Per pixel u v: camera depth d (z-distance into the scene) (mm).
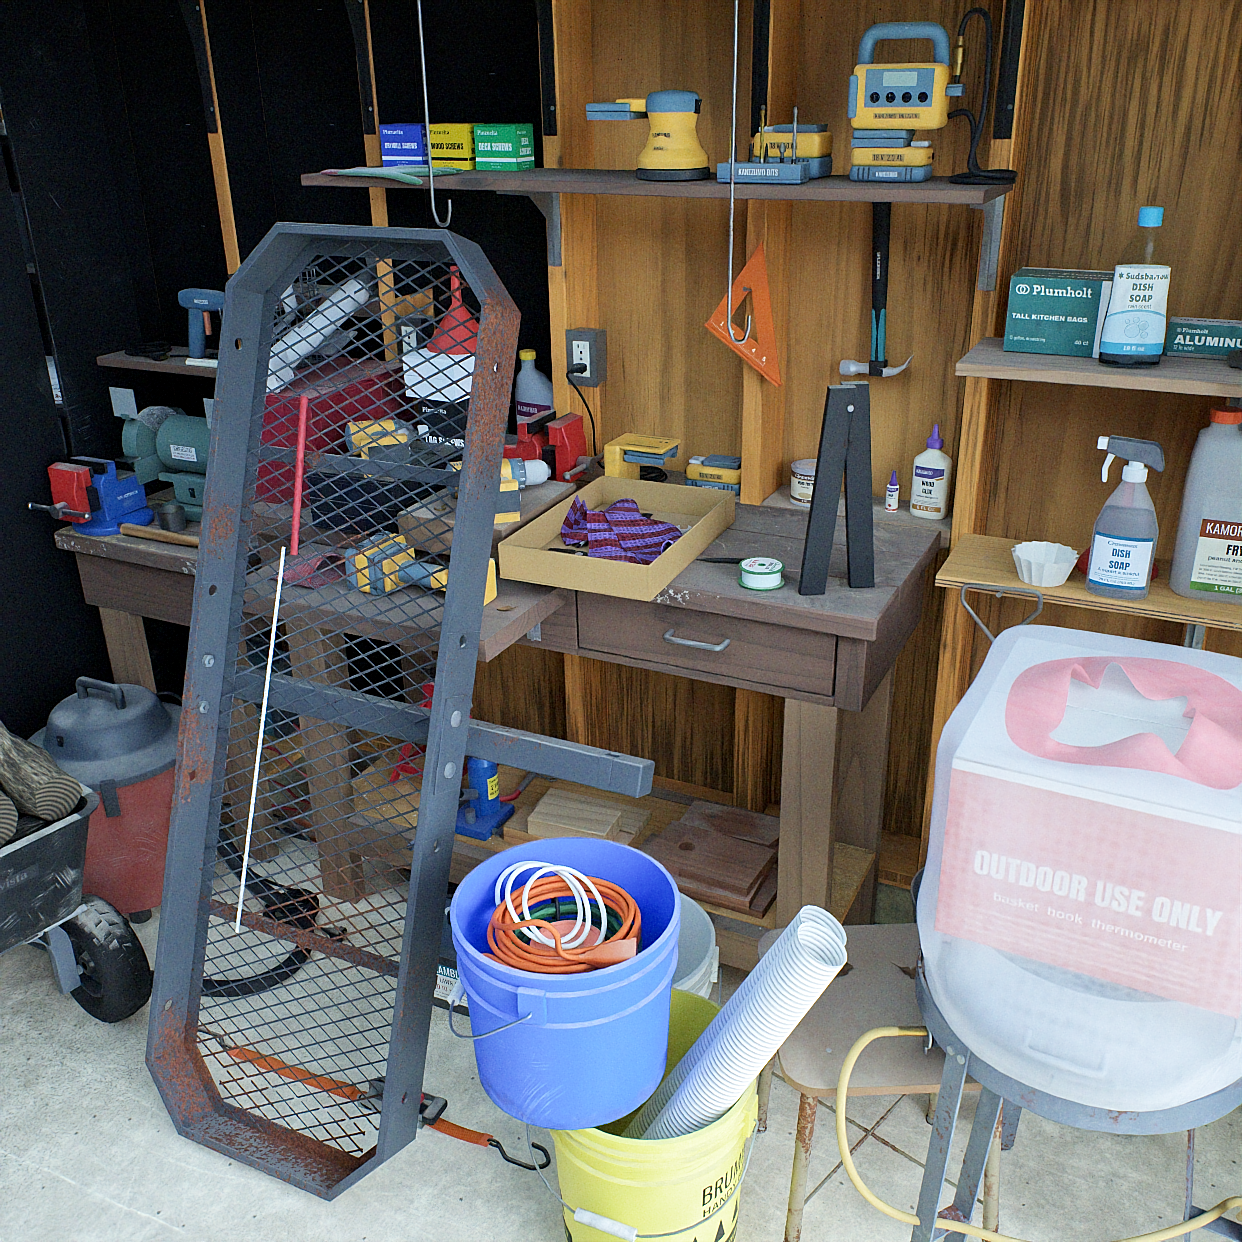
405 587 2098
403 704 2001
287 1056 2278
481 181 2084
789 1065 1687
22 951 2564
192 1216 1961
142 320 2974
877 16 2066
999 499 2285
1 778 2151
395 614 1993
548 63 2199
